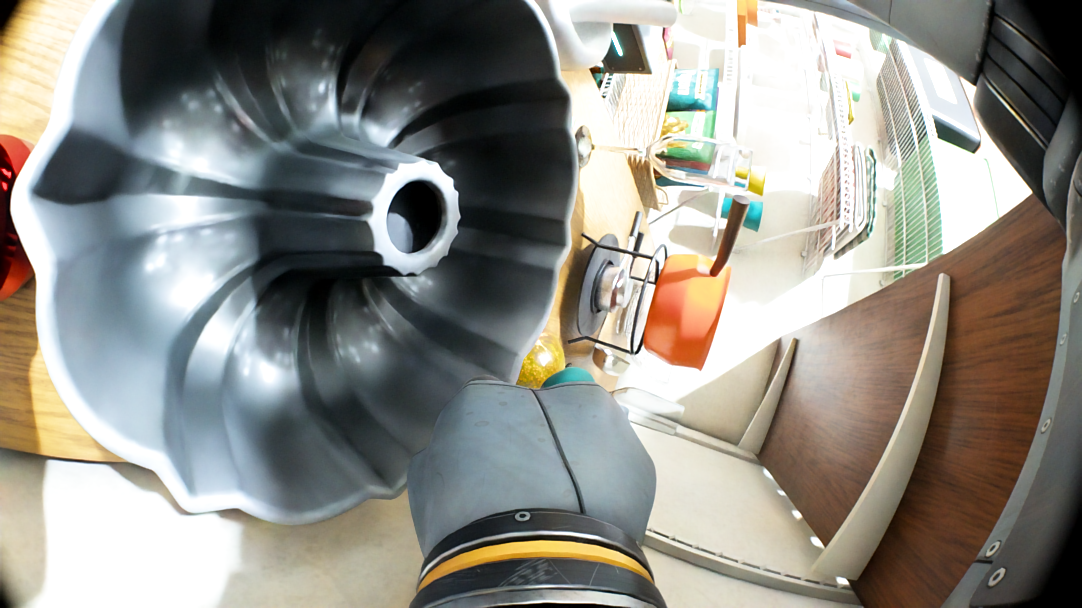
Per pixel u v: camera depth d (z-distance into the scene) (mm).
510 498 74
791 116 884
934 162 354
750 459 671
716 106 798
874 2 70
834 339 440
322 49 122
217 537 100
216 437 91
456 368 217
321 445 141
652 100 798
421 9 125
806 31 763
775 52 915
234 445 97
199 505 63
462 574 50
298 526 145
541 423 97
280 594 94
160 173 79
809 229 620
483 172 232
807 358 560
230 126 104
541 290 229
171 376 86
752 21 796
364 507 193
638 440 106
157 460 51
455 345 231
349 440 163
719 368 927
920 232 478
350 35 124
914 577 76
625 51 378
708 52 1064
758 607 157
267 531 127
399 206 127
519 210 226
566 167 206
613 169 530
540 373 310
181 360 101
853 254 751
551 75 159
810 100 843
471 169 231
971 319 109
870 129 711
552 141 196
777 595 170
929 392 149
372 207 101
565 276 482
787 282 860
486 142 213
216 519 111
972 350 103
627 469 88
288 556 119
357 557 145
